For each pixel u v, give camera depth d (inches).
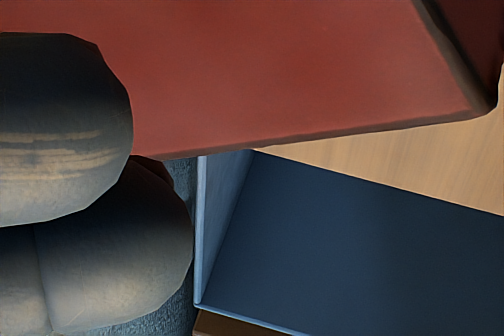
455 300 30.54
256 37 4.34
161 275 3.29
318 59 4.35
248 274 30.62
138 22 4.48
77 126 2.71
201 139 5.03
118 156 2.84
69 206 2.84
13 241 3.16
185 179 32.40
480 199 8.09
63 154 2.71
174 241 3.31
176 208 3.37
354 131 4.67
